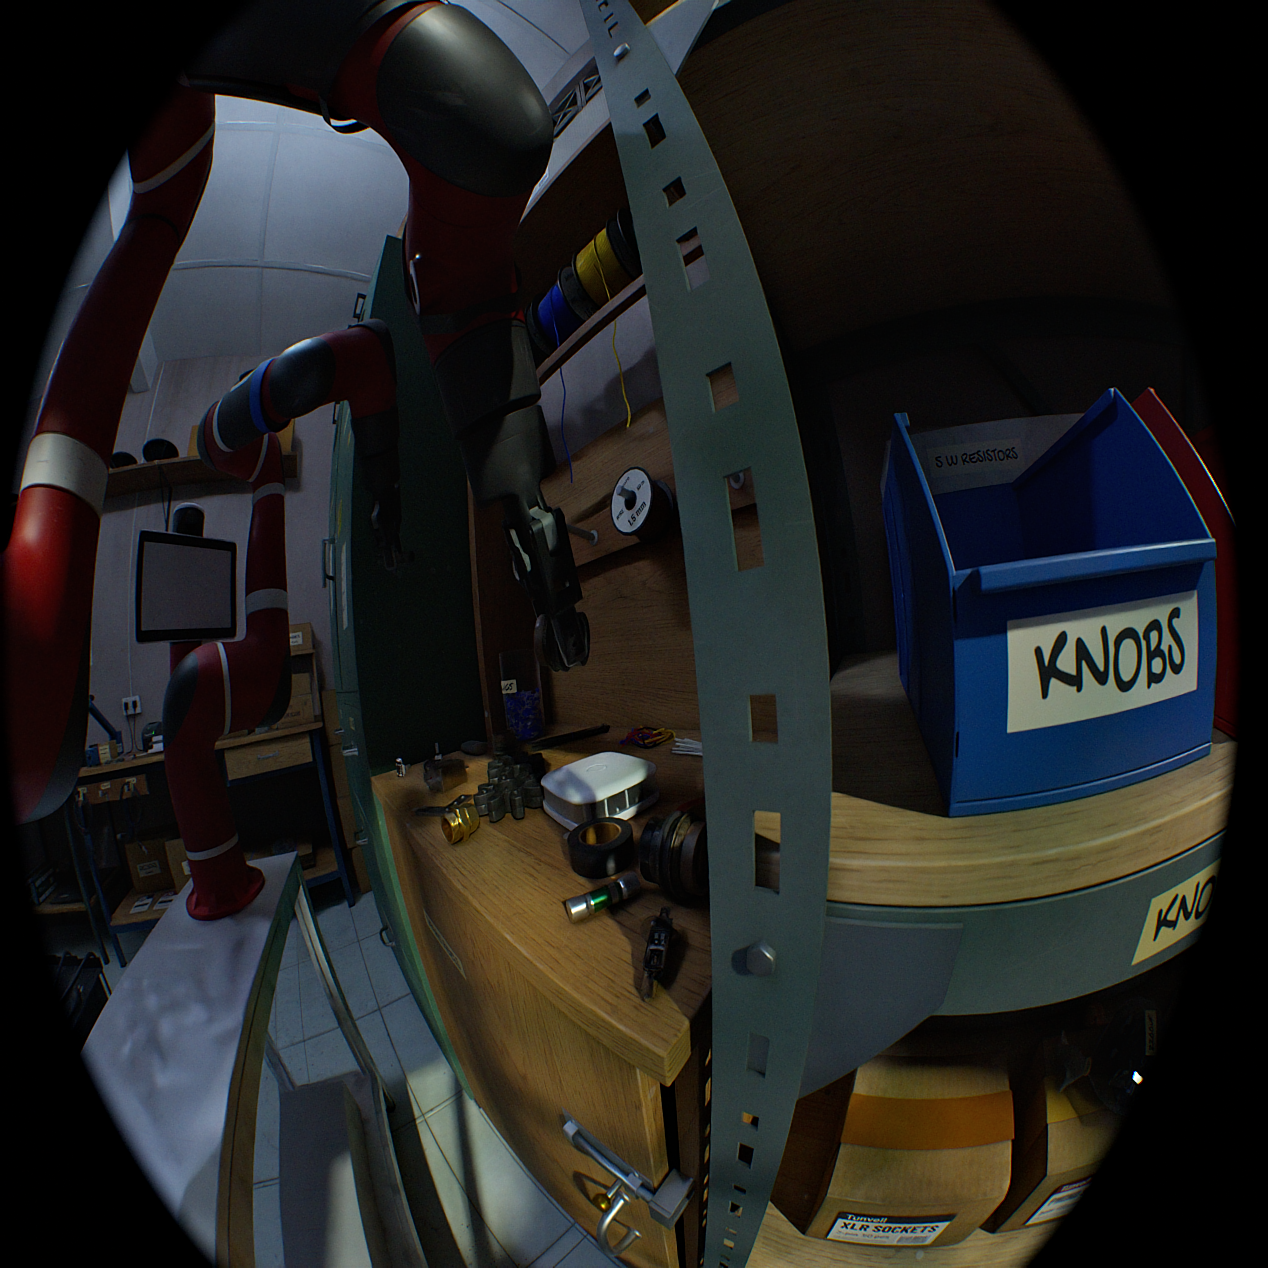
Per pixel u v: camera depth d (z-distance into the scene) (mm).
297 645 1735
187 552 313
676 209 95
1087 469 64
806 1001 88
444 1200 350
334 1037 694
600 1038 146
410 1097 601
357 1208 169
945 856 66
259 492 463
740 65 99
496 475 245
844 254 248
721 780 108
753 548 531
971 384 282
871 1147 122
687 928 193
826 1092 247
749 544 535
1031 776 57
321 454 1971
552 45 616
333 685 2063
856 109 99
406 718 670
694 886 202
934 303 261
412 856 430
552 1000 173
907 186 140
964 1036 193
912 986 65
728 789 106
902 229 188
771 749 96
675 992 149
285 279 1089
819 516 480
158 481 808
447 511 769
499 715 785
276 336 1399
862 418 413
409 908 548
